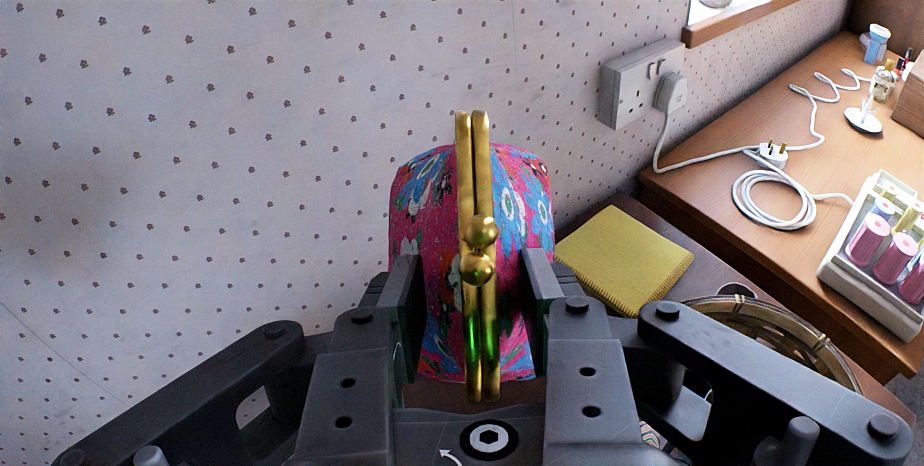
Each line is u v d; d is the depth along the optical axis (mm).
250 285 392
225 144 308
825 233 561
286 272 412
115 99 237
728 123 770
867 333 443
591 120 574
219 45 265
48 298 262
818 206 600
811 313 531
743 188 636
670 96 555
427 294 142
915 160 651
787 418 55
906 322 402
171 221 310
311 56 313
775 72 933
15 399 266
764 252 554
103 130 241
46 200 232
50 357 282
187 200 310
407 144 418
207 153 302
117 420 56
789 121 763
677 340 77
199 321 375
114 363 332
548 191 187
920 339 413
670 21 559
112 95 234
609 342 69
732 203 625
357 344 82
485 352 111
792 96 828
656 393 86
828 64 935
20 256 232
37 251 241
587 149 606
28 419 284
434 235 132
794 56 973
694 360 73
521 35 424
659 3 522
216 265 358
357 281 479
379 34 336
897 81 873
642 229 612
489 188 115
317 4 292
